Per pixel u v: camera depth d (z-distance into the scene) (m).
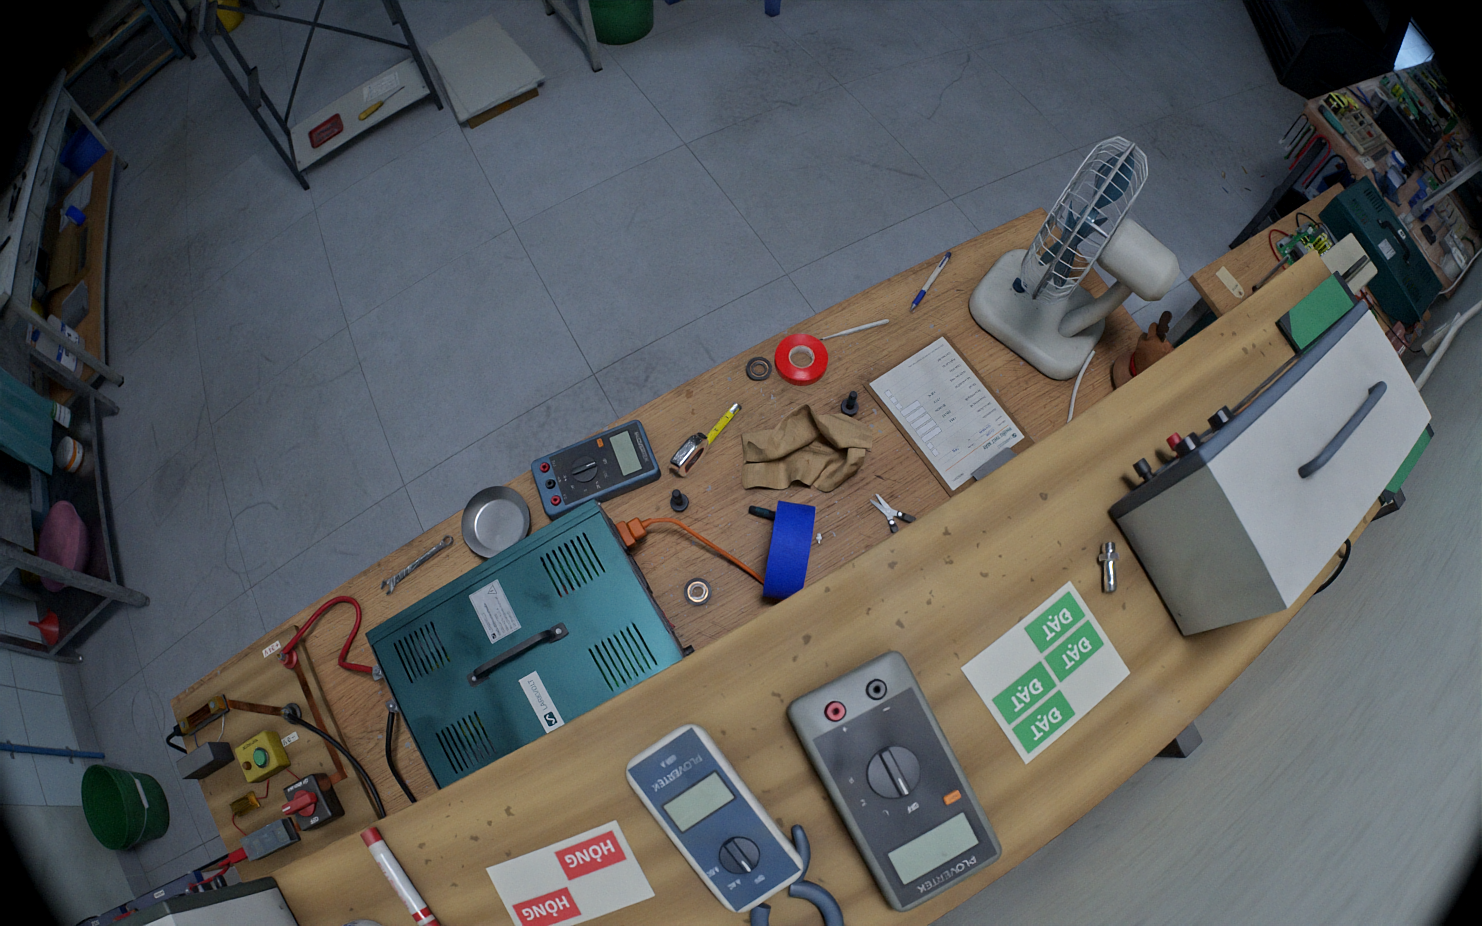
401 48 2.417
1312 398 0.442
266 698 0.956
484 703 0.879
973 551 0.570
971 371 1.112
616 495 1.053
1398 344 1.148
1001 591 0.561
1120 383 1.076
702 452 1.058
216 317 2.062
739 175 2.156
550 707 0.879
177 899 0.344
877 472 1.070
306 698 0.957
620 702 0.539
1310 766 0.356
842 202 2.126
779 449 1.037
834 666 0.546
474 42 2.265
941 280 1.161
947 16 2.419
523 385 1.961
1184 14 2.554
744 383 1.109
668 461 1.076
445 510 1.865
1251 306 0.639
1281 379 0.445
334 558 1.827
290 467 1.902
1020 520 0.576
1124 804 0.540
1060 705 0.533
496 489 1.037
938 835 0.474
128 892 1.381
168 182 2.291
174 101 2.480
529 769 0.524
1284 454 0.429
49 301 1.952
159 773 1.625
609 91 2.277
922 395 1.100
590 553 0.933
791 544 0.914
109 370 1.912
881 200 2.130
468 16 2.456
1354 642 0.452
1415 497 0.574
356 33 1.995
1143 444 0.595
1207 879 0.337
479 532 1.035
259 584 1.804
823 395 1.104
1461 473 0.494
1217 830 0.383
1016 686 0.538
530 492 1.064
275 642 0.981
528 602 0.915
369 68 2.391
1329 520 0.415
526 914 0.489
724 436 1.086
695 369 1.970
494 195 2.152
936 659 0.547
